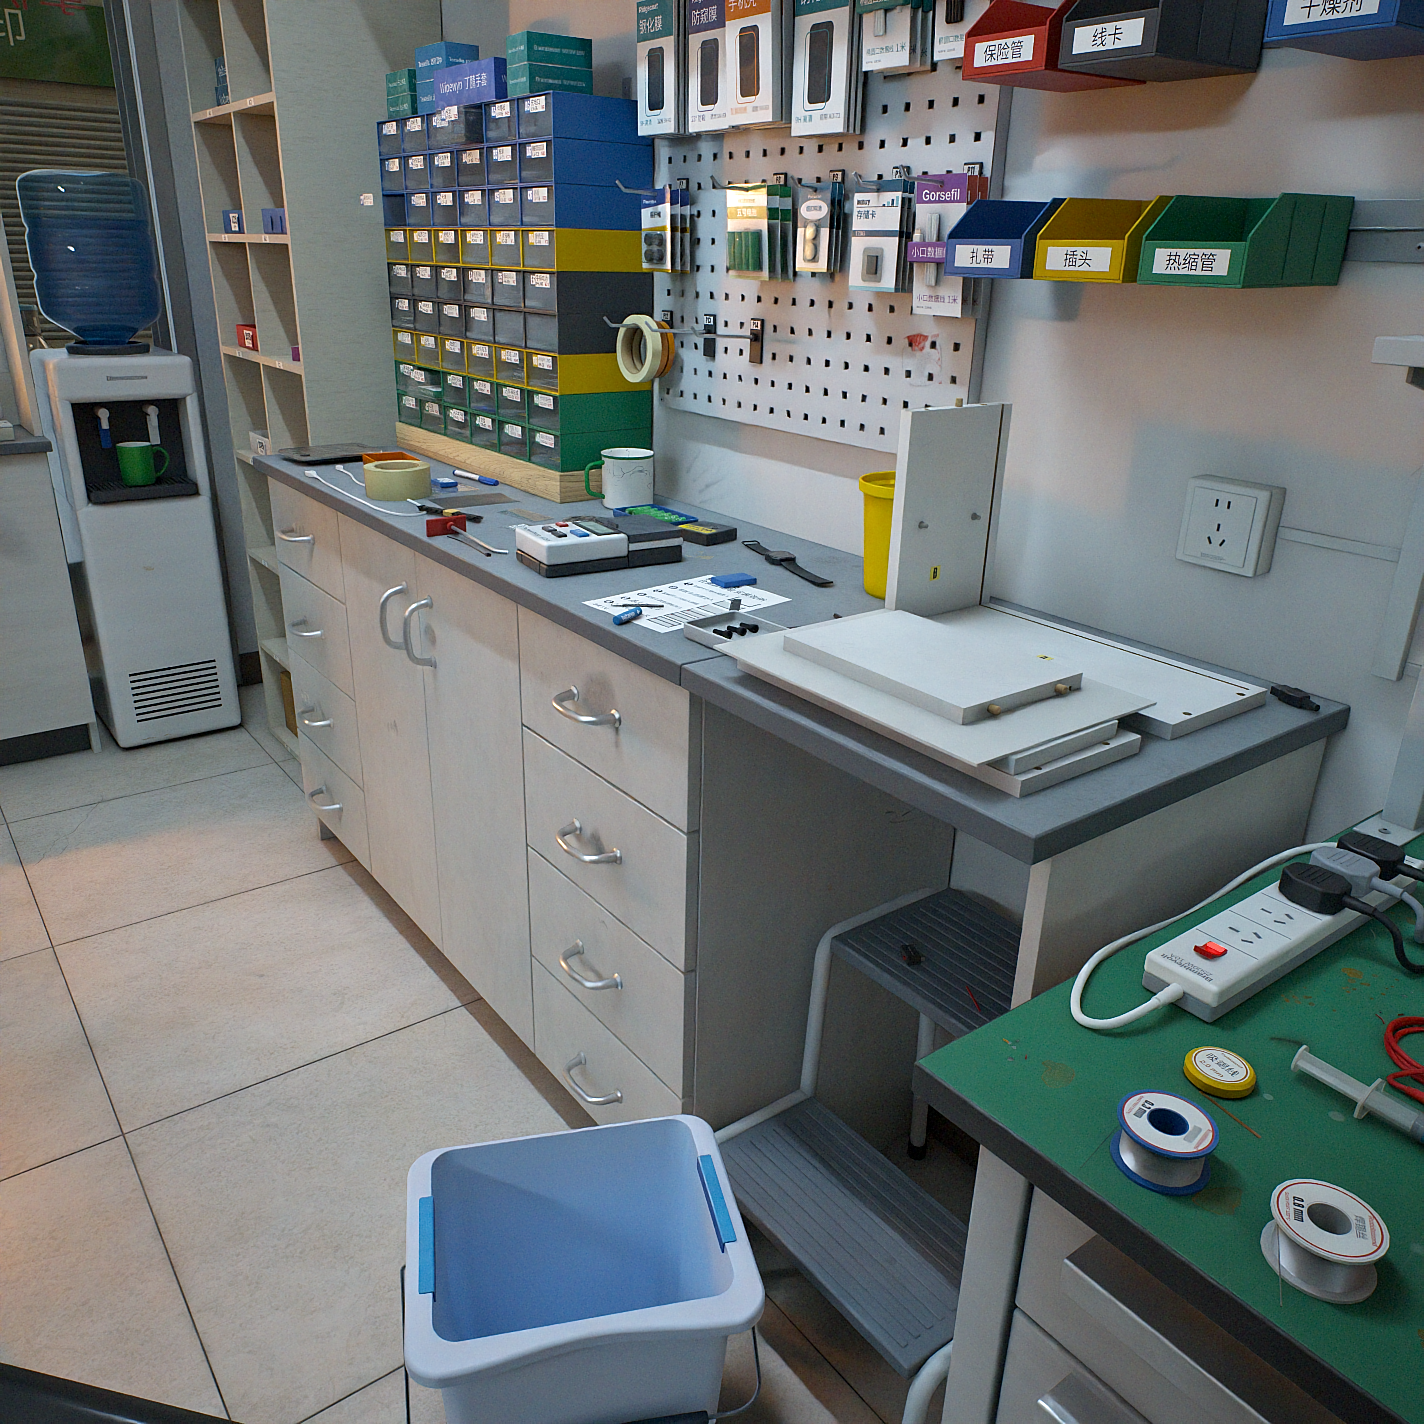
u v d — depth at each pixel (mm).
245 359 2782
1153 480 1234
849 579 1497
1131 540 1270
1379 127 994
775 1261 1520
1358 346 1043
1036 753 915
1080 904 932
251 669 3429
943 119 1328
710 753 1251
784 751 1320
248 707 3277
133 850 2497
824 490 1653
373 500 1884
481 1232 1279
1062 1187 658
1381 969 851
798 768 1344
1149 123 1157
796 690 1098
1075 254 1062
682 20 1597
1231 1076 719
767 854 1358
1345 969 850
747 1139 1404
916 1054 1691
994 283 1346
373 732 2059
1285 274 978
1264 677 1179
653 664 1214
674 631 1275
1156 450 1224
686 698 1214
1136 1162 650
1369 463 1056
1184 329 1172
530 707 1522
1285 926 847
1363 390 1047
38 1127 1716
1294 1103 713
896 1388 1354
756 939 1393
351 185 2257
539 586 1430
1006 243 1120
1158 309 1190
